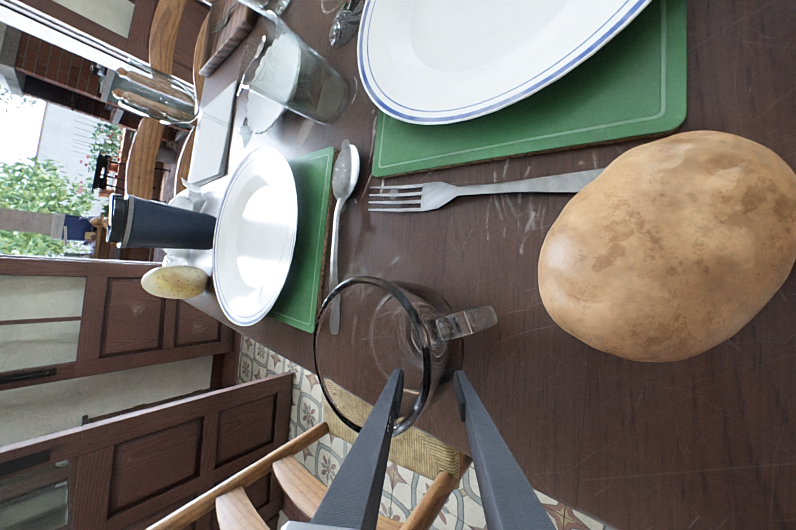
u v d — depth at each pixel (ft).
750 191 0.266
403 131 0.783
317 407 4.640
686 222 0.280
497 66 0.586
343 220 0.935
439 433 0.643
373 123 0.894
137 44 5.306
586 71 0.510
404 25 0.790
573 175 0.511
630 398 0.440
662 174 0.306
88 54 5.334
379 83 0.776
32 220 11.366
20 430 4.514
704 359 0.392
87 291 4.914
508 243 0.591
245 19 1.612
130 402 5.714
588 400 0.475
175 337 5.966
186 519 1.502
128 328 5.319
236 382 6.619
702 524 0.374
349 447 4.095
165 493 3.525
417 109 0.678
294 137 1.202
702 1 0.428
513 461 0.252
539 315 0.539
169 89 2.665
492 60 0.616
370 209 0.804
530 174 0.576
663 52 0.440
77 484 2.880
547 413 0.512
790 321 0.346
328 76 1.089
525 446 0.528
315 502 1.608
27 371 4.230
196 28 5.966
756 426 0.354
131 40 5.228
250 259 1.271
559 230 0.372
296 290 1.033
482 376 0.595
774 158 0.280
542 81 0.495
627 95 0.467
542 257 0.394
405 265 0.755
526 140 0.569
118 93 2.320
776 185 0.263
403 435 1.896
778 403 0.345
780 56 0.372
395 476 3.541
